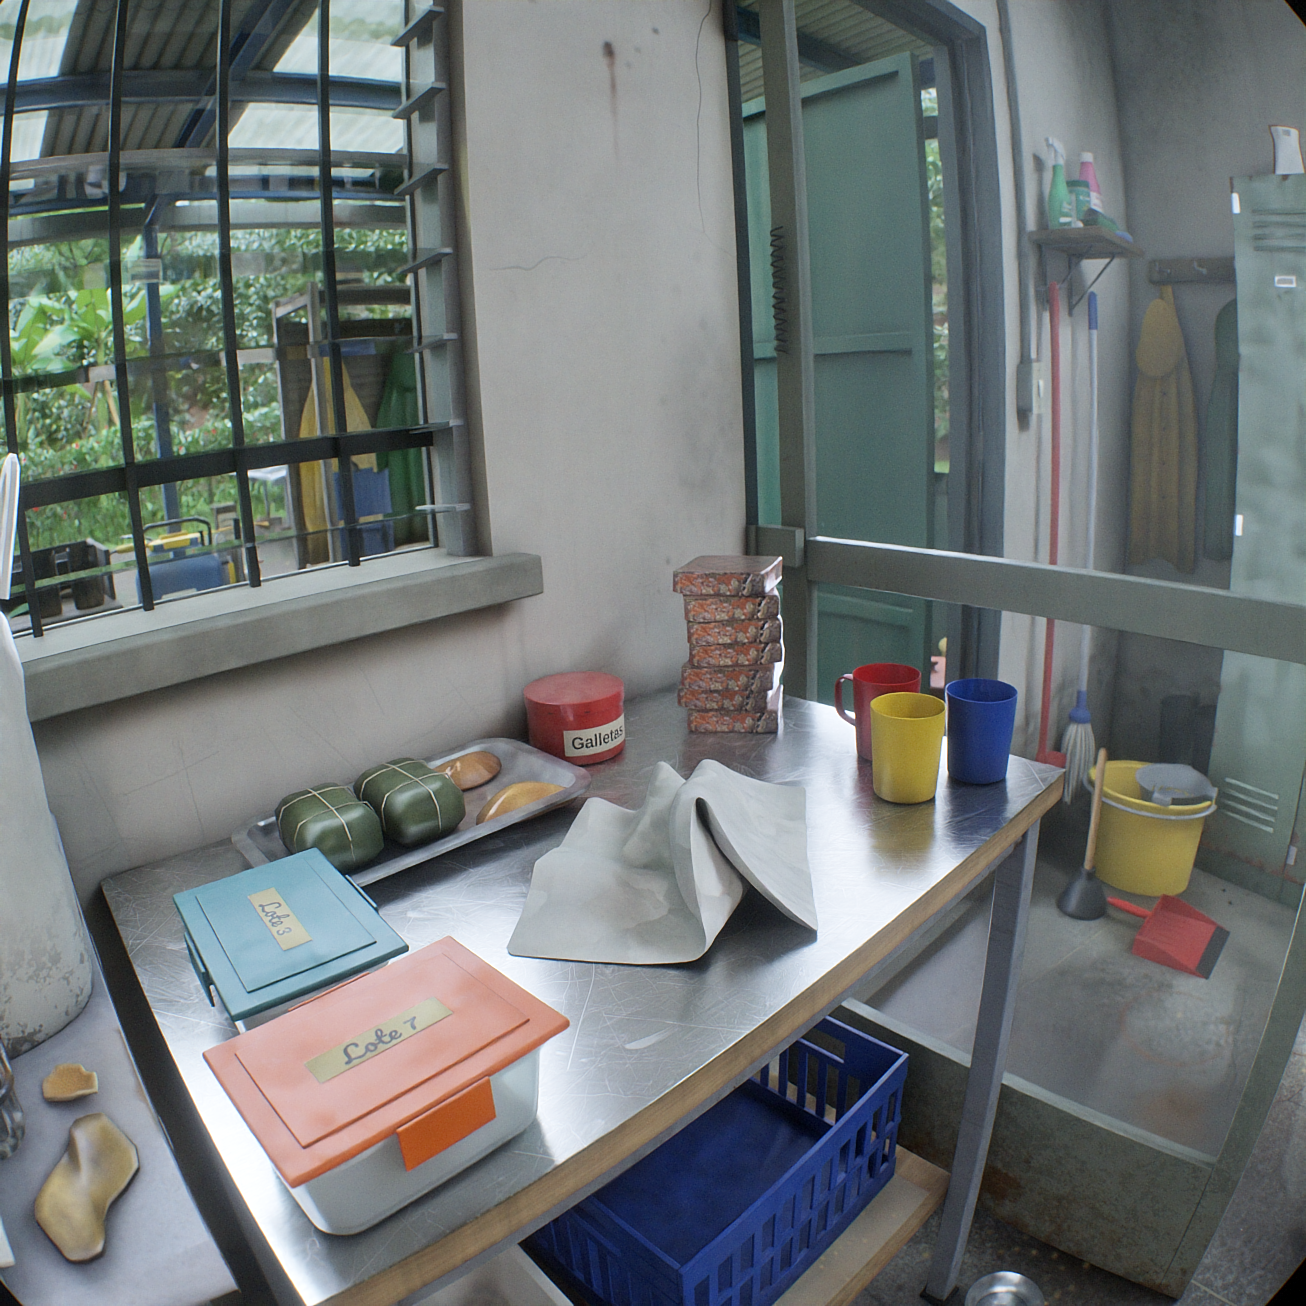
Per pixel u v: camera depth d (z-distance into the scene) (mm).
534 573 1054
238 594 948
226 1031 574
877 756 884
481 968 533
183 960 657
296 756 929
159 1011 590
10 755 493
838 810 877
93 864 783
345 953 548
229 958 538
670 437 1238
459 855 830
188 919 586
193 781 851
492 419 1037
